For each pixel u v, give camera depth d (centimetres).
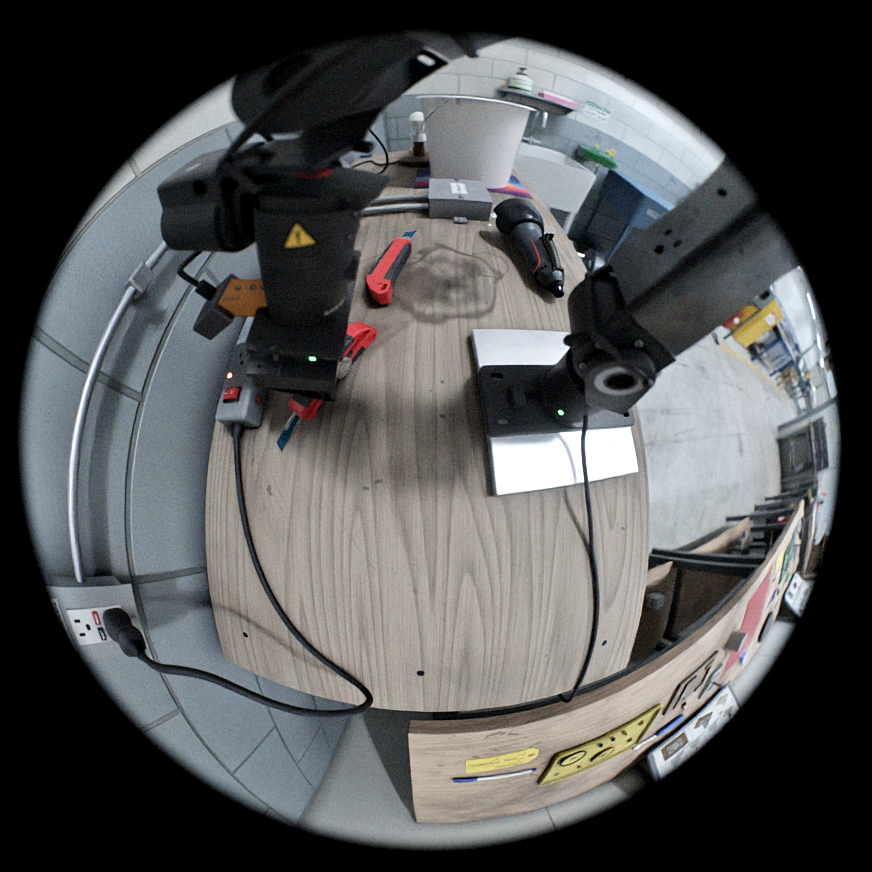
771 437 111.7
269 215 6.7
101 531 7.5
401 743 42.7
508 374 24.4
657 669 17.2
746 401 123.9
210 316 12.5
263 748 12.3
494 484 23.0
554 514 23.3
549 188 85.2
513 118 18.8
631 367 11.0
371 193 7.4
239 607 20.6
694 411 120.5
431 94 46.3
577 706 18.0
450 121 21.9
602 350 12.5
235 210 6.5
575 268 32.3
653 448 114.7
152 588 12.5
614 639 18.9
